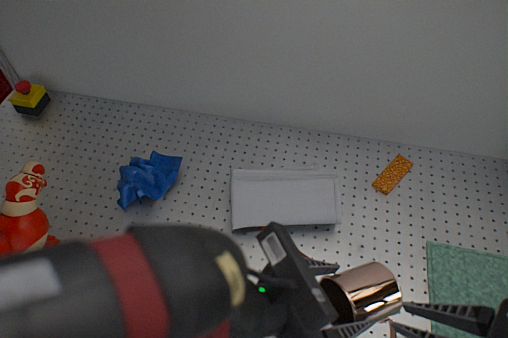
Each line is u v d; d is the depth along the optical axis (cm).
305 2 79.6
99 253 23.8
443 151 101.6
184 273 25.5
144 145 104.8
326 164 99.9
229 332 40.7
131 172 94.9
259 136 105.9
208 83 102.2
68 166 101.1
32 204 79.2
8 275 19.9
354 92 94.1
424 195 93.8
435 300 78.6
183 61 98.4
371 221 89.9
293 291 41.8
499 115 90.0
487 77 83.4
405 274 82.4
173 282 24.7
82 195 95.7
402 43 81.8
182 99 108.8
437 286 80.3
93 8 92.2
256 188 86.7
